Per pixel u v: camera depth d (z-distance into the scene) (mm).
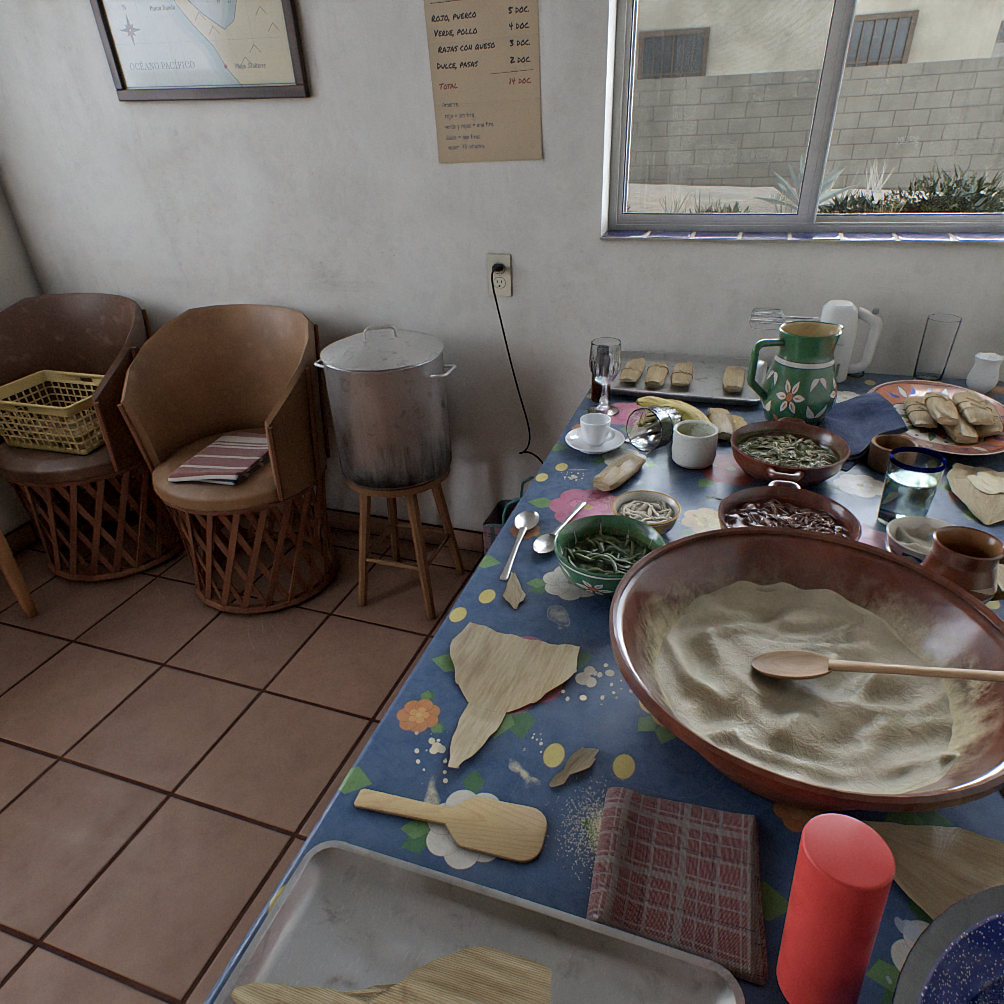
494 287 1977
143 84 2021
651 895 639
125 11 1937
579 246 1853
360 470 1925
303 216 2067
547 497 1268
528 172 1805
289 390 1909
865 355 1654
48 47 2072
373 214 1994
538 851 679
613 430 1382
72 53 2056
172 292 2355
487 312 2026
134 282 2386
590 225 1818
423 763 777
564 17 1620
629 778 751
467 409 2207
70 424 2283
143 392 2127
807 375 1370
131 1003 1293
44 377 2403
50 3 2006
